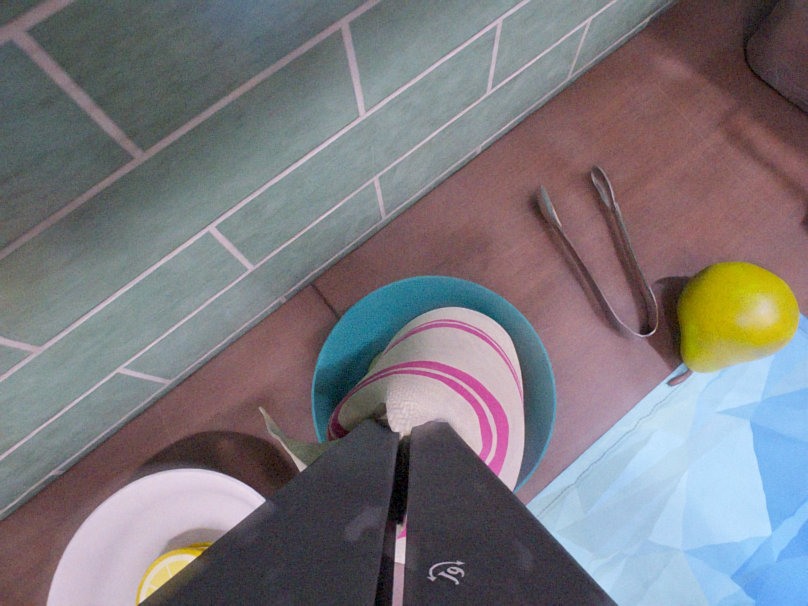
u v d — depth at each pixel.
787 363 0.364
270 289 0.362
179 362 0.355
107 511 0.303
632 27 0.437
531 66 0.365
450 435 0.081
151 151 0.198
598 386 0.365
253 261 0.316
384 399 0.090
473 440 0.115
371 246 0.404
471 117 0.364
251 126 0.224
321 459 0.065
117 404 0.341
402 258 0.400
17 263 0.196
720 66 0.439
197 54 0.179
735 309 0.312
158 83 0.178
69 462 0.359
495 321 0.340
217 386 0.377
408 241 0.404
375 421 0.090
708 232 0.396
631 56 0.446
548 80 0.404
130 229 0.223
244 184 0.252
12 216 0.179
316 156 0.275
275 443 0.363
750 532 0.333
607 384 0.366
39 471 0.340
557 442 0.356
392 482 0.060
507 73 0.348
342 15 0.210
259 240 0.302
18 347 0.233
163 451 0.365
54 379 0.271
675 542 0.334
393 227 0.408
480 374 0.161
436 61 0.281
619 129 0.425
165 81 0.179
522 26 0.313
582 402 0.363
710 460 0.347
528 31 0.323
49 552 0.348
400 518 0.086
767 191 0.404
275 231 0.306
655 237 0.396
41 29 0.140
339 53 0.226
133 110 0.179
